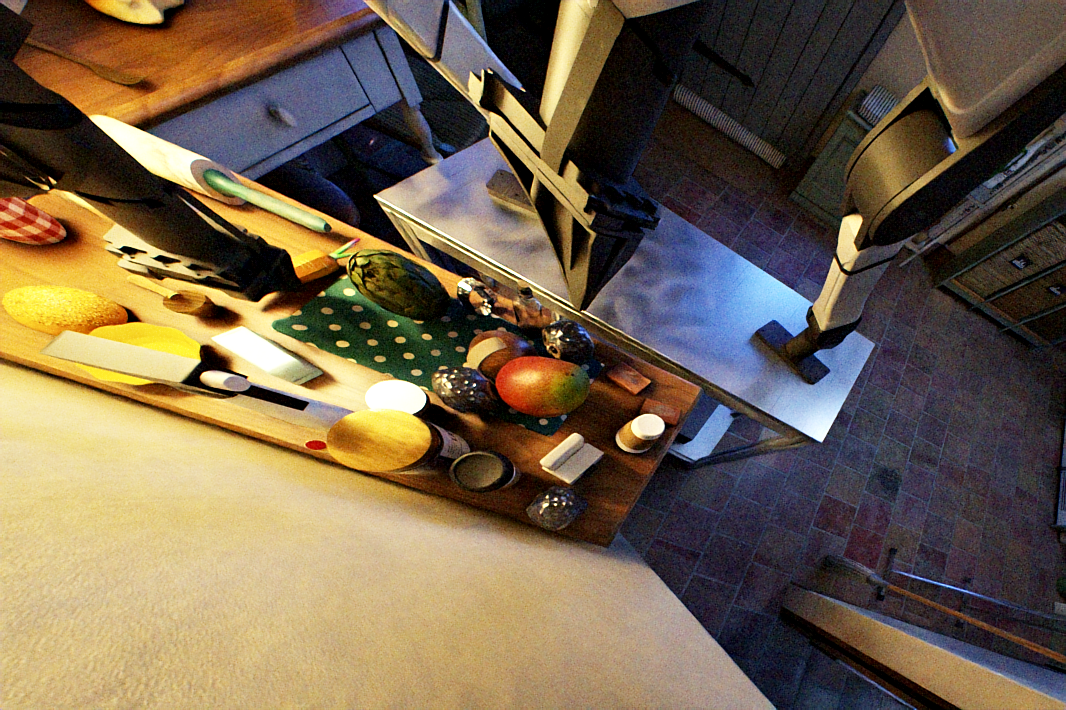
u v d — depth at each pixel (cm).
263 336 34.5
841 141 153.7
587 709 11.2
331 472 35.6
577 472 37.3
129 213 22.8
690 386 51.5
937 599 156.0
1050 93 16.1
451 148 79.1
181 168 33.2
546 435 42.9
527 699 10.7
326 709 7.9
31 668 6.6
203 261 27.0
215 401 33.5
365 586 14.2
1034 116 17.1
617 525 43.5
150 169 34.0
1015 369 220.7
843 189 172.5
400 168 120.2
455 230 45.1
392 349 39.4
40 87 16.8
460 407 34.7
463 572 19.9
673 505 125.2
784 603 129.0
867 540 150.5
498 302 44.8
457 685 10.2
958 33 14.0
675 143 166.1
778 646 126.1
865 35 135.6
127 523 12.7
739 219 169.4
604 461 44.7
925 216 23.6
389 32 54.3
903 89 148.2
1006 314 211.1
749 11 139.8
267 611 10.6
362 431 27.3
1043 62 15.3
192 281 27.7
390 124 77.1
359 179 108.6
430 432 28.9
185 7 41.5
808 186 176.1
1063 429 223.6
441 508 36.9
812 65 148.6
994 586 169.8
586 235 19.4
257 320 36.1
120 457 19.2
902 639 85.1
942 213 23.6
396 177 90.9
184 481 18.9
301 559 14.6
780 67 152.6
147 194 22.4
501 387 34.8
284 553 14.7
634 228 19.7
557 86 13.5
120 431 24.1
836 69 147.4
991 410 202.2
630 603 25.6
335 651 9.9
